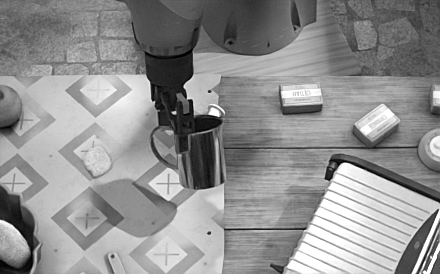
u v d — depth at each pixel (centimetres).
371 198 145.1
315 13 199.6
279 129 164.3
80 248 150.8
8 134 163.5
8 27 279.3
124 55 273.0
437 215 143.5
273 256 150.3
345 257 139.4
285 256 150.3
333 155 151.6
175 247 151.0
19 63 271.3
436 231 152.7
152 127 164.4
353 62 195.6
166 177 158.6
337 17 281.5
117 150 161.7
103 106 167.0
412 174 159.1
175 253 150.4
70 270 148.5
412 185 145.8
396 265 138.6
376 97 168.4
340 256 139.3
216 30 196.2
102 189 157.2
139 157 160.9
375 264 138.7
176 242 151.6
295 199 156.3
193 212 154.7
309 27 201.1
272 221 153.9
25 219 147.4
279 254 150.5
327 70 194.4
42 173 159.0
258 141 162.9
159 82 133.8
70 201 155.8
